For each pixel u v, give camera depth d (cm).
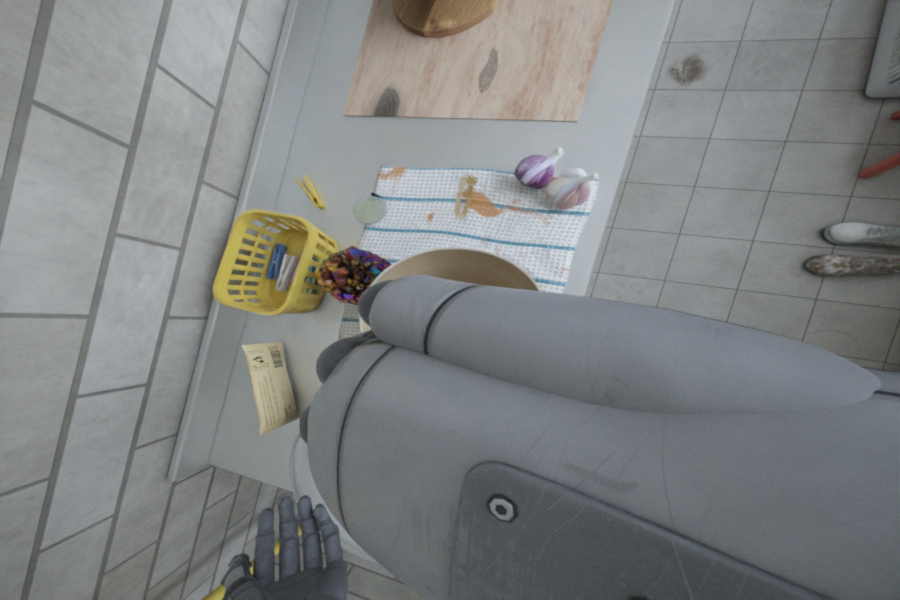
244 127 37.4
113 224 28.2
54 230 24.8
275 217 36.0
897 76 89.8
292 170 43.1
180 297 35.8
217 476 49.5
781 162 102.7
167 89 29.2
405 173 39.3
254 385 36.8
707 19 108.1
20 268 23.6
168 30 28.0
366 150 40.8
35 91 22.0
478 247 37.2
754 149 104.4
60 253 25.5
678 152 109.2
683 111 109.1
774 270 102.5
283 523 28.0
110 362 31.0
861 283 97.6
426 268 30.4
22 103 21.6
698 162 107.8
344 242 41.2
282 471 42.5
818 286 99.9
